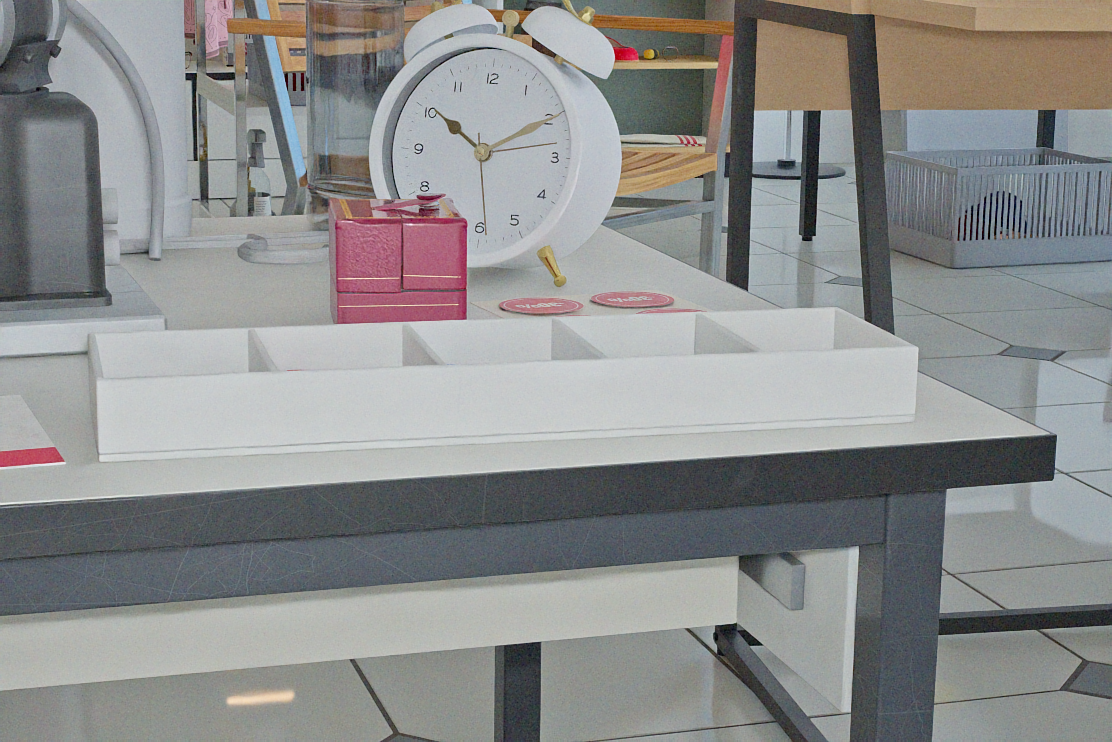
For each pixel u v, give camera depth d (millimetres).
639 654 2376
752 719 2190
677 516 764
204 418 715
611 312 983
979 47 2279
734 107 2246
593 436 751
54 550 667
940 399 820
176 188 1138
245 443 720
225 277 1062
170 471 701
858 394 774
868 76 1863
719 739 2136
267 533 687
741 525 773
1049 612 2445
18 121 890
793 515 778
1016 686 2293
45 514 664
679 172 3184
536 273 1087
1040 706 2236
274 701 2220
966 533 2855
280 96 3155
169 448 714
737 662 2297
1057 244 5039
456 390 735
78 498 668
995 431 771
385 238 904
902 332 4208
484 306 993
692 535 768
